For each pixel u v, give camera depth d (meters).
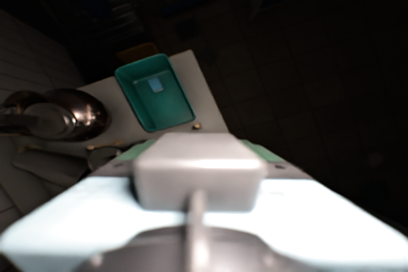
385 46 1.057
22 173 0.382
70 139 0.279
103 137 0.375
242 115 1.208
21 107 0.229
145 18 1.114
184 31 1.122
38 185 0.403
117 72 0.275
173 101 0.344
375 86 1.109
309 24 1.058
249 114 1.203
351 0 1.017
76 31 0.884
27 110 0.203
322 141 1.210
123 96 0.352
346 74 1.106
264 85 1.154
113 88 0.350
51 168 0.297
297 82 1.136
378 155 1.204
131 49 0.830
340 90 1.129
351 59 1.085
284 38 1.085
